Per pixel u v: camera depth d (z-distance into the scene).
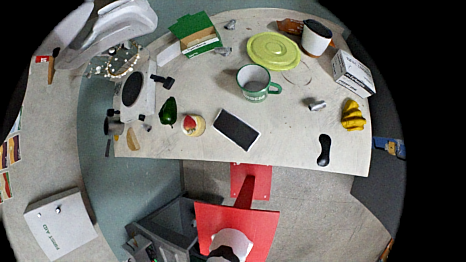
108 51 0.112
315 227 0.927
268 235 0.373
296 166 0.280
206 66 0.321
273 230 0.361
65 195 0.364
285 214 1.101
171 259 0.746
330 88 0.160
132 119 0.504
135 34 0.085
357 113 0.111
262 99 0.259
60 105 0.304
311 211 0.941
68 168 0.438
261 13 0.132
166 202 1.338
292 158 0.281
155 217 1.184
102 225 0.653
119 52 0.328
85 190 0.552
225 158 0.376
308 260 0.989
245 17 0.177
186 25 0.202
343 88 0.129
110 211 0.727
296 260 1.087
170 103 0.373
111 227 0.723
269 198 1.161
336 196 0.759
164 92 0.421
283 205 1.098
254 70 0.215
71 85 0.320
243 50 0.250
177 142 0.446
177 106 0.410
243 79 0.252
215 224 0.471
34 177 0.211
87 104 0.477
